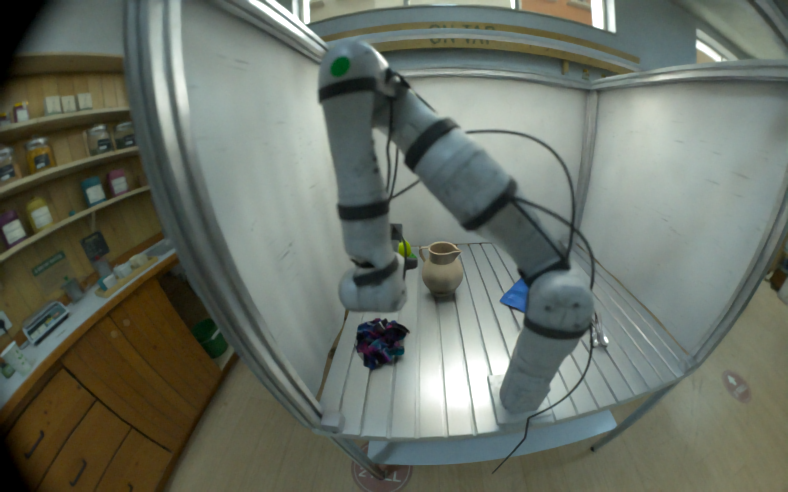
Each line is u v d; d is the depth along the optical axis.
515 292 0.776
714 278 0.362
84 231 0.529
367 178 0.276
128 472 0.323
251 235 0.321
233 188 0.274
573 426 0.715
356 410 0.450
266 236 0.367
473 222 0.273
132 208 0.845
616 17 0.934
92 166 0.527
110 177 0.615
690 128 0.372
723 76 0.205
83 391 0.283
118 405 0.414
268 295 0.358
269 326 0.351
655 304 0.590
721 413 0.597
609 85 0.608
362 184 0.277
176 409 0.706
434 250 0.794
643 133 0.557
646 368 0.438
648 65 1.087
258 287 0.333
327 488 0.706
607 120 0.721
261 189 0.347
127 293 0.565
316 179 0.563
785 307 0.909
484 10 1.060
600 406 0.391
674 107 0.402
